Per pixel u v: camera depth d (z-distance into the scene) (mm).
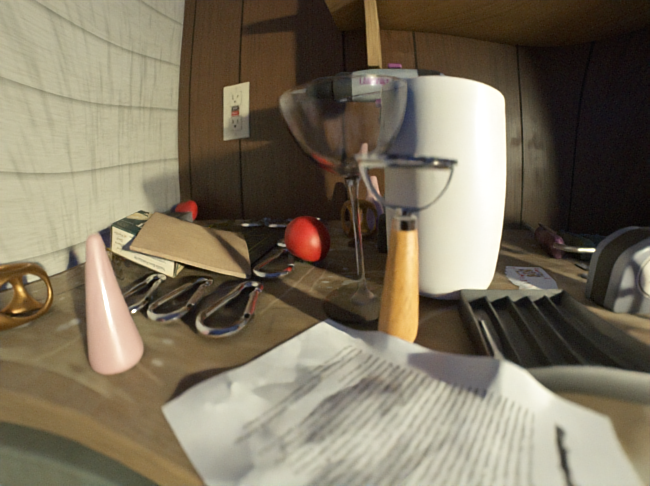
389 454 117
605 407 117
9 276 196
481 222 226
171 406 142
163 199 660
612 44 426
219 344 210
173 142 677
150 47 522
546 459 96
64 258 374
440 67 524
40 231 336
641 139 447
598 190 483
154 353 190
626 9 363
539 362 152
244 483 103
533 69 466
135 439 115
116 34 429
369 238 487
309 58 581
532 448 102
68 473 139
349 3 419
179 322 237
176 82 647
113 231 308
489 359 144
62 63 352
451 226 229
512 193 545
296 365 187
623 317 194
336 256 403
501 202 233
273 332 228
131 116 511
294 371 181
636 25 402
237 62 614
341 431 133
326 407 149
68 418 125
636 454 99
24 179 317
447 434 122
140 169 567
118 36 434
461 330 216
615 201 479
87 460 142
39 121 329
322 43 567
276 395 160
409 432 128
